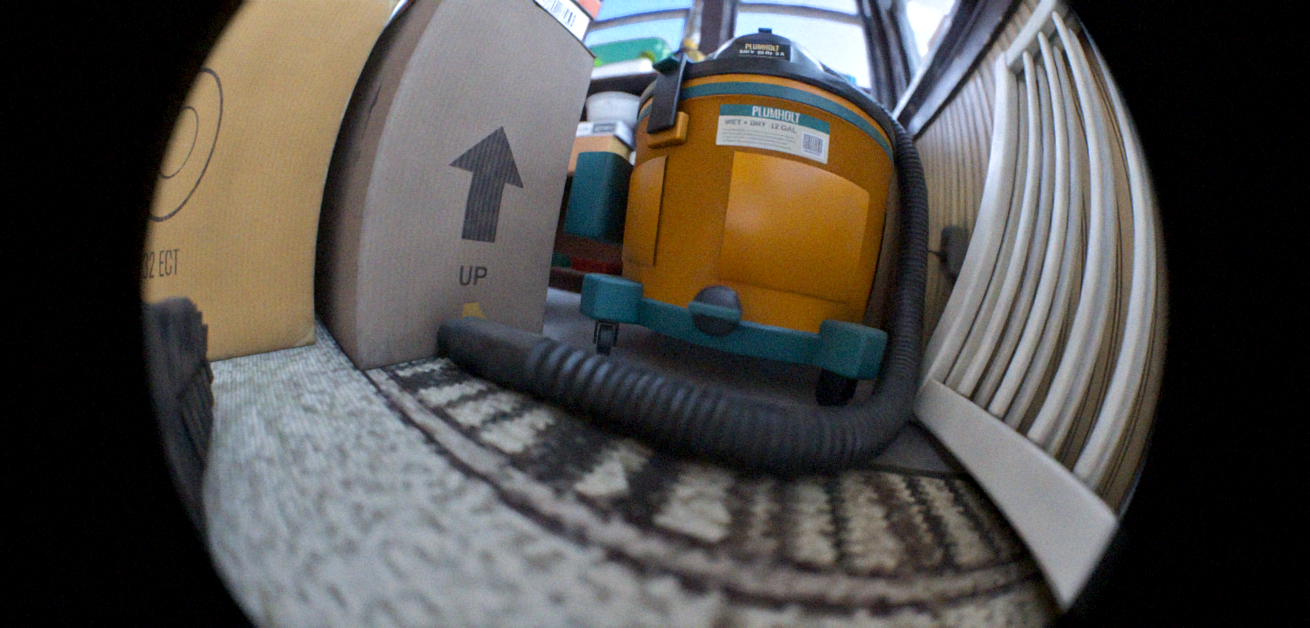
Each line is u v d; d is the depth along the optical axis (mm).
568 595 92
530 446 198
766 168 315
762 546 134
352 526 76
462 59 226
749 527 150
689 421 203
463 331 274
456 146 264
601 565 113
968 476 173
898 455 242
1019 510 71
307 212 185
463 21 200
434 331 296
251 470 50
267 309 153
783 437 188
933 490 167
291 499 61
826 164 308
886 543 122
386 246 224
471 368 274
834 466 189
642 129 443
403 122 200
